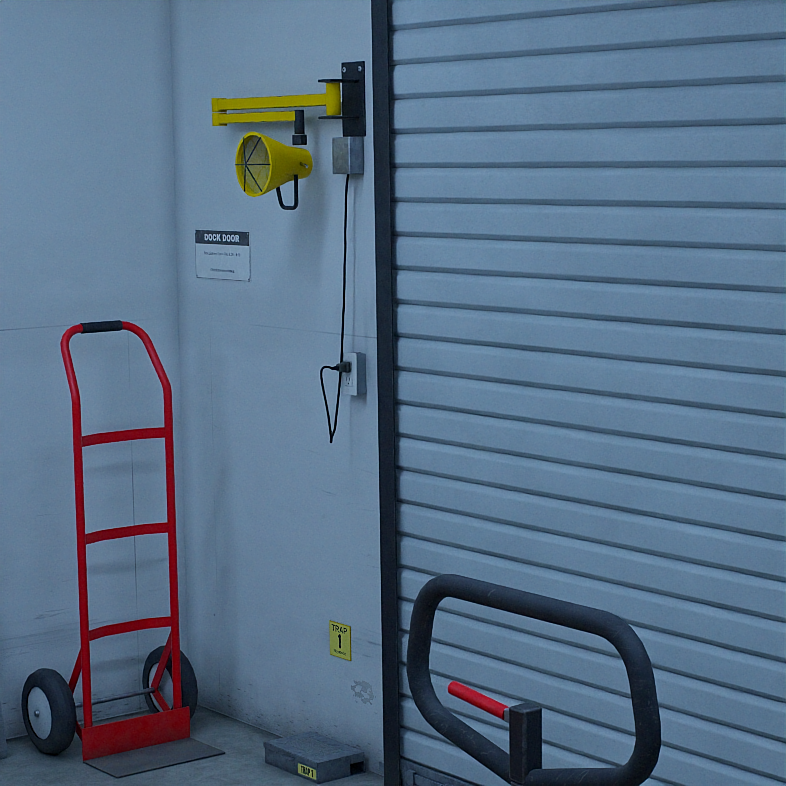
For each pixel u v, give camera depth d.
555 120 4.703
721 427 4.369
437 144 5.054
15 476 5.916
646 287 4.526
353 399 5.526
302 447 5.740
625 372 4.590
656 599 4.580
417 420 5.216
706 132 4.332
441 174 5.053
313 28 5.524
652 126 4.470
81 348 6.014
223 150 5.932
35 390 5.932
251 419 5.937
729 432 4.352
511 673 5.003
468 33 4.922
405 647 5.341
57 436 5.990
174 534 5.859
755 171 4.235
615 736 4.728
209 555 6.189
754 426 4.292
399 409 5.276
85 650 5.710
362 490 5.529
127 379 6.121
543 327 4.798
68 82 5.911
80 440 5.643
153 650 6.076
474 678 5.122
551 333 4.778
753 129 4.230
